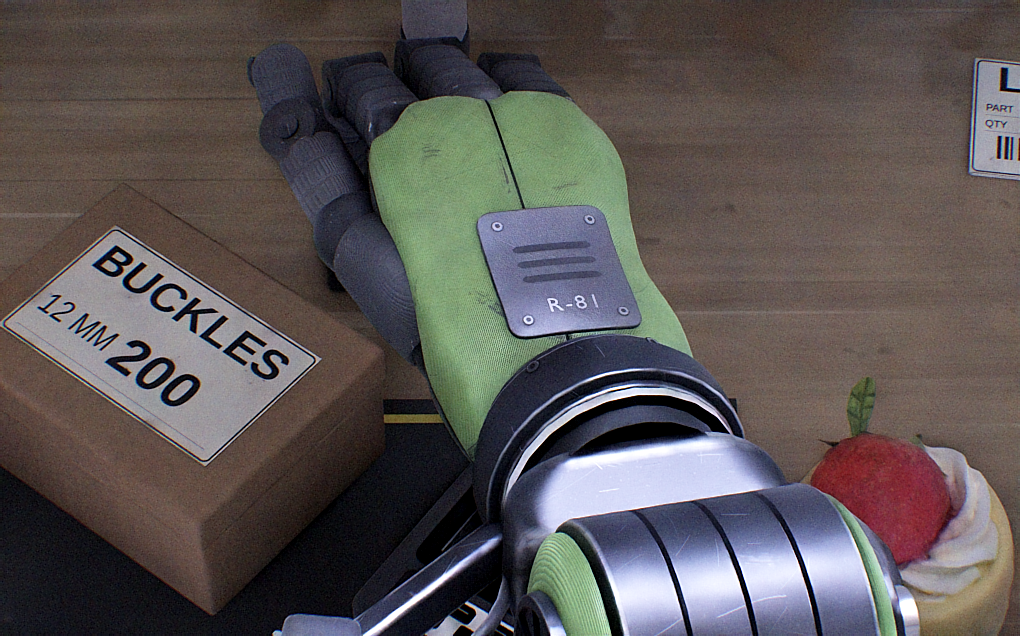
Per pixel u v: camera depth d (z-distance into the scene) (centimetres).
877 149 108.3
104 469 92.1
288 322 95.2
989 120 109.1
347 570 95.5
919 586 89.8
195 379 93.5
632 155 108.0
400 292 72.1
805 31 112.3
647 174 107.4
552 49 111.7
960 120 109.3
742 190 106.9
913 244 105.2
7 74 110.6
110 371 93.7
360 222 73.8
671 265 104.5
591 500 65.3
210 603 93.6
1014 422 99.9
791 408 100.3
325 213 74.6
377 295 72.6
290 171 75.8
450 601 66.7
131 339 94.6
